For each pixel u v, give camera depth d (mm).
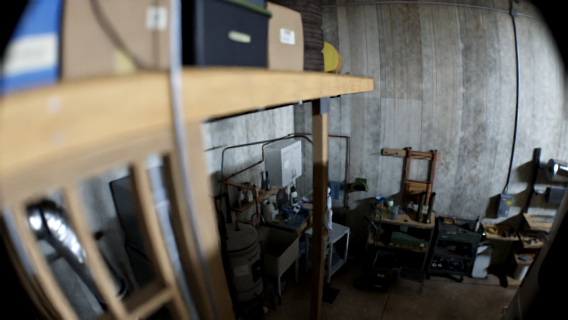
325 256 2186
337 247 4405
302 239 4307
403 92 3346
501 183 2825
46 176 431
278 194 4109
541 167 2230
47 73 456
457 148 3116
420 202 3343
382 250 3703
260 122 3498
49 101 422
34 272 741
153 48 767
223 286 1062
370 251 3811
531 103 2335
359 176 3986
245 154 3281
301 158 4422
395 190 3738
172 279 807
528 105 2371
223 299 1064
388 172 3735
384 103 3525
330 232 3481
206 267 963
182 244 910
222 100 974
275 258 2916
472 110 2881
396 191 3733
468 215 3192
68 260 1045
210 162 2752
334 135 4007
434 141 3276
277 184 3672
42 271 395
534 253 2369
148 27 731
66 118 471
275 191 3976
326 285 3479
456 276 3126
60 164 466
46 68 450
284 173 3648
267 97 1239
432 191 3438
